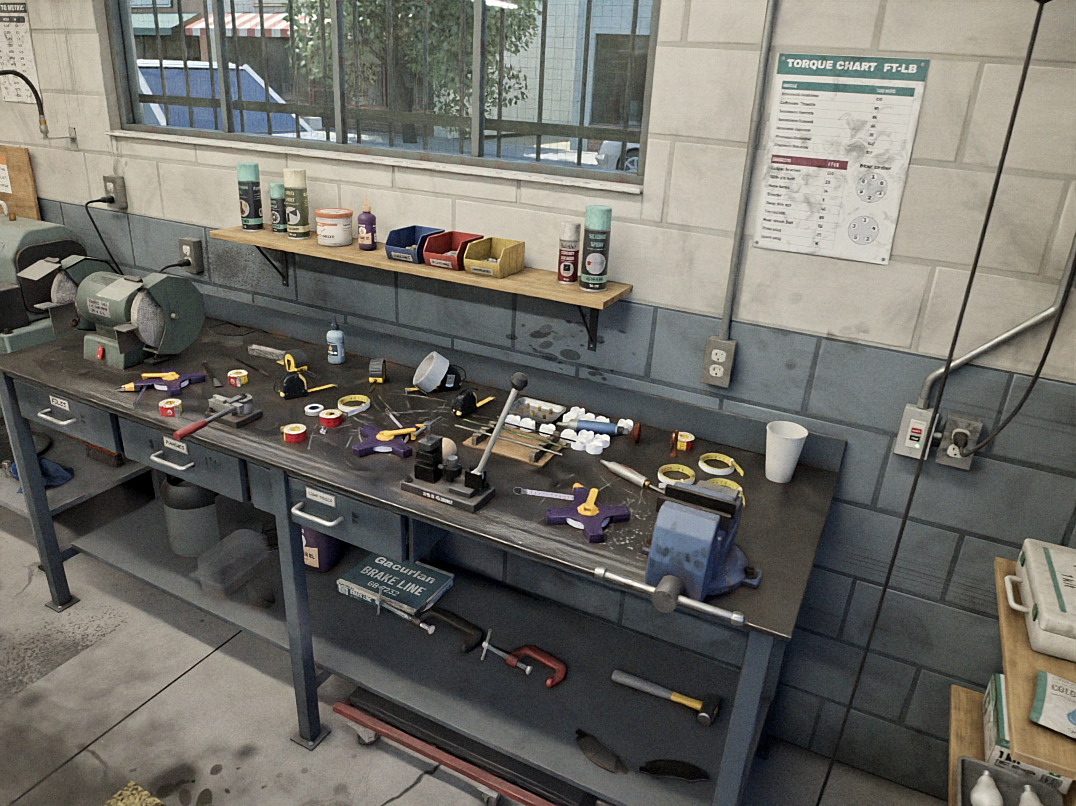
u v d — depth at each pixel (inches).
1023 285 60.45
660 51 67.35
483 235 80.02
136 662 91.75
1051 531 65.49
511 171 78.97
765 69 63.28
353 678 80.10
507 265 75.83
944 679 74.50
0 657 90.90
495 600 93.35
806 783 80.55
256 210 89.93
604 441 74.05
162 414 75.58
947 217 61.38
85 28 99.28
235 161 94.70
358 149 87.71
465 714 76.36
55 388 80.98
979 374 64.14
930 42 57.89
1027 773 61.72
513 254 76.47
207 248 102.25
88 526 117.80
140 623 98.21
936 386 66.04
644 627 89.45
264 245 86.26
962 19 56.46
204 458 74.56
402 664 82.39
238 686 89.26
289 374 80.34
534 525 60.84
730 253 70.50
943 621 72.60
